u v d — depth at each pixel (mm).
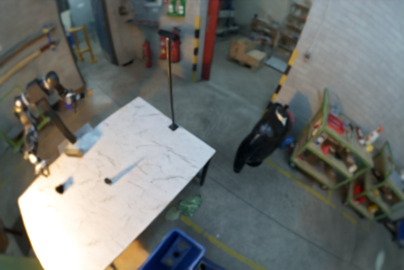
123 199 737
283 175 1717
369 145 970
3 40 607
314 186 1636
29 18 821
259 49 3874
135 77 2671
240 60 3211
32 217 500
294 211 1436
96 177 783
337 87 1215
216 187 1574
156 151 948
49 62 1582
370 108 1021
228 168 1724
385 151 1040
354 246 1054
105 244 565
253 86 2820
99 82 2536
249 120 2228
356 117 1207
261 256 1139
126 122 1065
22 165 1267
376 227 1144
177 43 2143
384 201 925
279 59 4055
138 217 691
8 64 884
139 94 2366
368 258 867
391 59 586
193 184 1572
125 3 2087
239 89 2693
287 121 1240
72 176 752
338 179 1709
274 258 1118
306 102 1596
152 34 2431
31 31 984
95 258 502
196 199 1201
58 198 642
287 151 1947
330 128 1120
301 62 1348
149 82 2589
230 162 1774
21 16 676
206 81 2739
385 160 936
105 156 878
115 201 721
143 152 933
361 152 987
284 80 1623
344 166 1239
